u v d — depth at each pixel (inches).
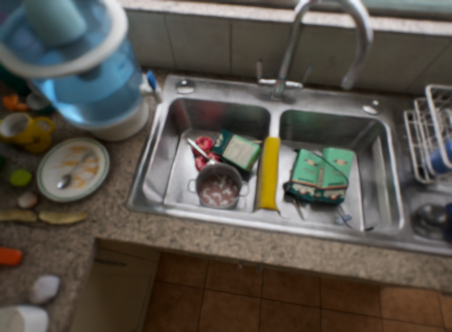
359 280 48.66
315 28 25.99
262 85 30.07
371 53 27.63
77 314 26.42
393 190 26.94
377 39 26.07
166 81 33.14
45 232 24.96
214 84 32.90
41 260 23.82
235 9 26.46
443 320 51.40
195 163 34.22
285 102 31.48
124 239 24.58
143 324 48.18
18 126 27.80
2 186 27.14
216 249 24.07
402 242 24.03
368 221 30.54
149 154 28.52
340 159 30.52
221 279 55.25
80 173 27.23
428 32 24.58
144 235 24.72
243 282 54.93
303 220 31.86
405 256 23.57
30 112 31.40
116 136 28.64
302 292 53.93
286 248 24.02
